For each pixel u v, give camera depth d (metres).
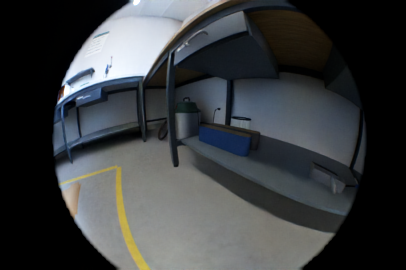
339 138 0.265
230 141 0.488
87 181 0.283
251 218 0.333
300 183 0.243
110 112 1.095
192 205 0.418
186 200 0.444
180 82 1.545
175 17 0.949
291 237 0.162
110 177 0.454
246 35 0.166
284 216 0.290
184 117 0.982
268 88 0.702
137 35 0.777
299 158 0.413
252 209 0.382
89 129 0.798
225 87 1.033
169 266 0.105
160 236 0.230
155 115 1.783
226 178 0.622
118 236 0.130
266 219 0.309
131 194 0.397
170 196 0.455
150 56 1.248
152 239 0.204
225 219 0.345
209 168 0.726
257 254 0.153
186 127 1.022
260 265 0.095
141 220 0.273
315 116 0.445
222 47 0.250
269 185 0.273
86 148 0.717
